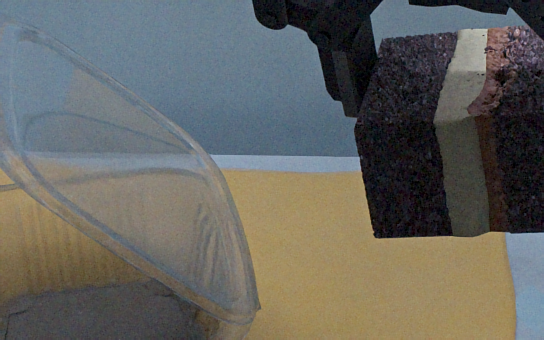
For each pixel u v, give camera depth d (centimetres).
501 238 80.8
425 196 47.2
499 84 47.0
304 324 76.1
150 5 94.7
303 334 75.4
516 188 46.0
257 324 76.7
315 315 76.7
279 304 78.0
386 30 91.5
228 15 93.7
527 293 76.1
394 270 79.4
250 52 94.6
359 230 83.3
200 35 94.9
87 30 96.8
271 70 94.9
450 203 47.0
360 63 49.9
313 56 93.6
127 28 96.0
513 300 75.6
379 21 91.3
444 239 81.4
